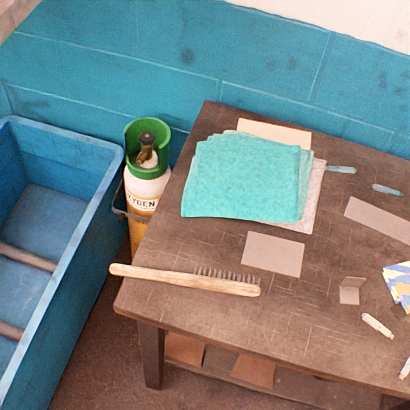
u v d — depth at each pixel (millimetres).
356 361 882
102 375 1651
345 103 1130
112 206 1525
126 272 928
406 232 1043
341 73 1063
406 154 1192
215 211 1010
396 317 935
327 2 929
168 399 1623
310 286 963
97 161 1560
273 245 1004
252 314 924
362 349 896
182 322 906
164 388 1643
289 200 1002
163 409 1602
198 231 1015
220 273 948
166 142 1294
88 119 1489
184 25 1092
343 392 1425
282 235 1023
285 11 979
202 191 1023
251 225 1031
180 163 1107
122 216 1515
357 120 1162
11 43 1306
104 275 1716
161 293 935
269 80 1149
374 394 1424
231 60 1136
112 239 1679
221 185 1020
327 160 1142
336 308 940
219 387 1657
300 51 1052
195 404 1619
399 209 1080
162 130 1355
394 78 1022
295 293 953
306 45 1034
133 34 1163
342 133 1211
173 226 1018
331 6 933
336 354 888
